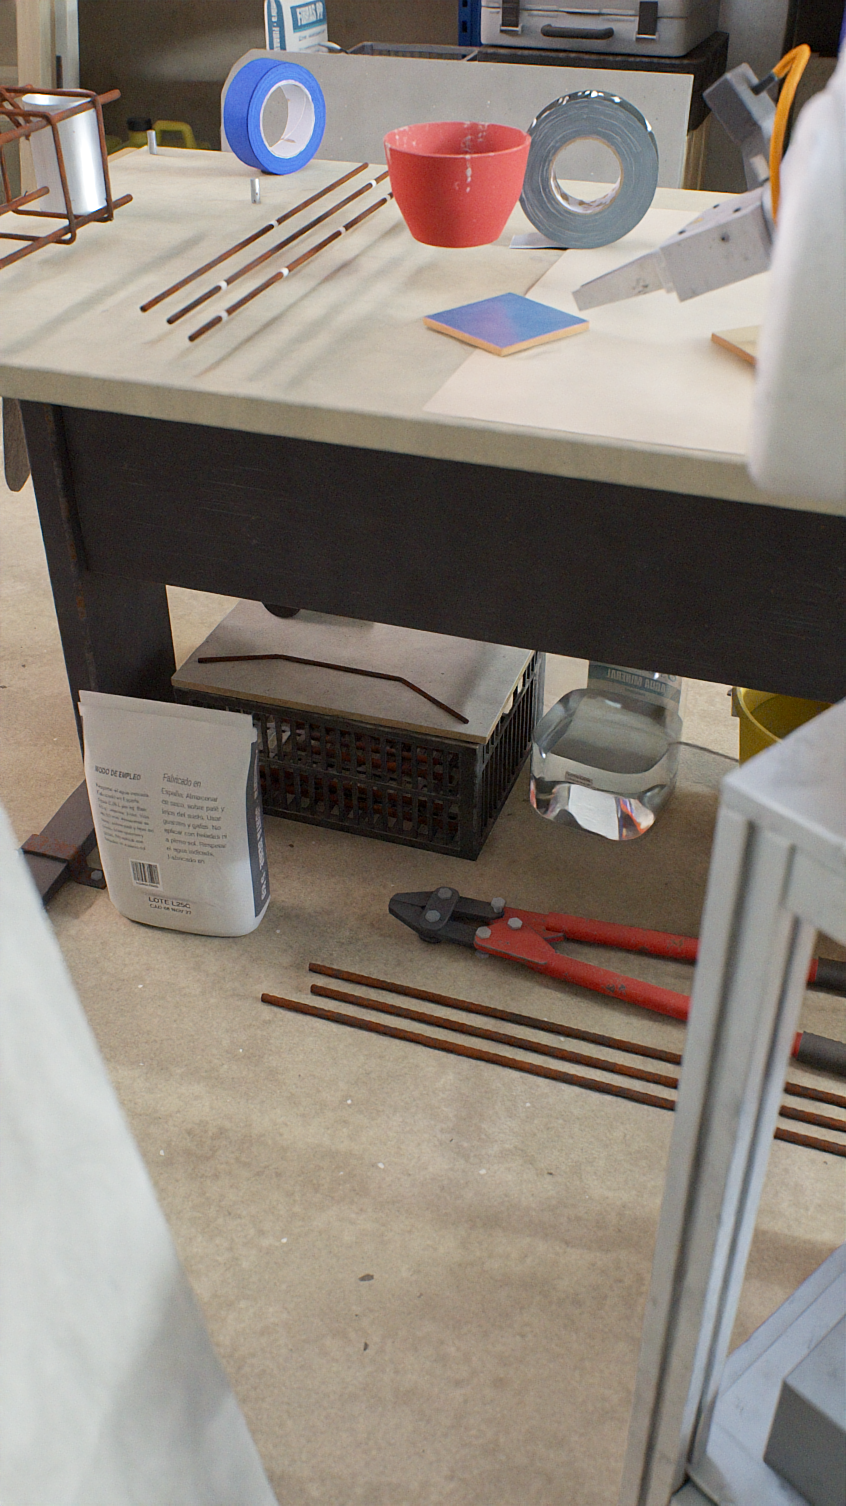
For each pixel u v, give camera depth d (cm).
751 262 101.8
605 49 278.0
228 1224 130.5
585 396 108.3
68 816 174.2
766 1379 102.0
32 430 150.4
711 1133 75.9
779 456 55.2
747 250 101.5
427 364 114.2
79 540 158.7
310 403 108.0
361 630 181.1
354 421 107.4
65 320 123.5
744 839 65.0
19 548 239.0
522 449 104.0
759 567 132.9
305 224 146.9
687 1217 81.6
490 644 178.1
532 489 136.4
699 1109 75.8
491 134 129.5
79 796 176.9
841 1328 94.2
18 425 167.7
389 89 285.7
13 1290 50.1
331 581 150.5
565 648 145.2
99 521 156.7
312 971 156.8
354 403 107.7
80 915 164.8
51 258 138.1
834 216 50.4
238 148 160.3
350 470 142.1
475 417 105.1
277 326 121.8
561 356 115.0
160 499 152.2
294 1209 131.8
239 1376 118.4
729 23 307.5
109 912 165.1
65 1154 52.6
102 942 161.1
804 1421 91.4
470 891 167.7
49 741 193.2
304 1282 125.6
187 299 127.8
